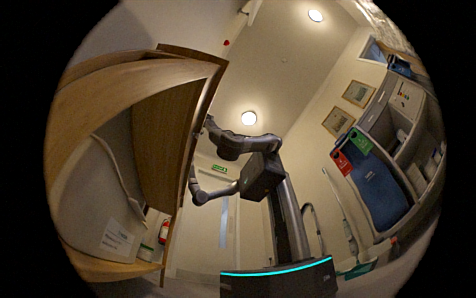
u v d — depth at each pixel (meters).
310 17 0.907
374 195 0.449
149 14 0.105
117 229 0.112
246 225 2.094
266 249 1.841
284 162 2.379
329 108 1.618
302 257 0.473
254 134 2.513
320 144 1.653
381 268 0.168
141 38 0.177
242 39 1.351
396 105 0.316
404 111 0.257
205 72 0.249
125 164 0.465
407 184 0.229
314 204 1.414
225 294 0.304
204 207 2.054
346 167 0.667
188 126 0.413
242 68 1.689
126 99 0.062
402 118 0.306
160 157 0.499
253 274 0.315
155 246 1.130
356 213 0.846
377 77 0.728
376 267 0.226
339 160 0.738
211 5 0.330
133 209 0.171
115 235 0.103
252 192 0.905
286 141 2.547
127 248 0.139
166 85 0.119
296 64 1.602
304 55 1.473
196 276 1.147
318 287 0.216
